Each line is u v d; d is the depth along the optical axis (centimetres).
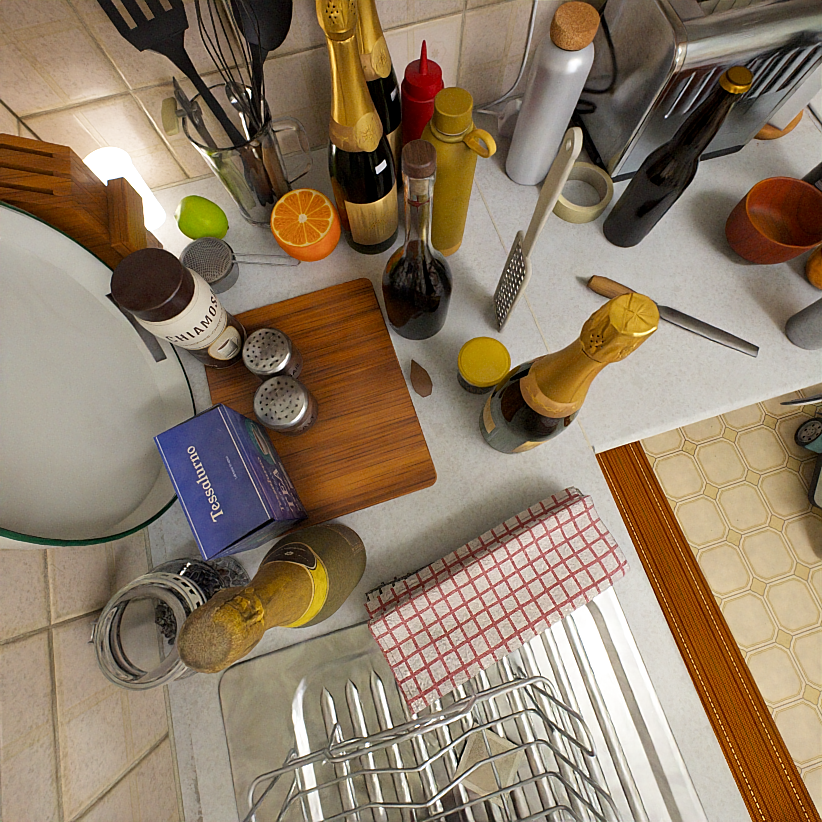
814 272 56.4
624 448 142.9
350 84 38.6
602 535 44.0
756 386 54.5
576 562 43.1
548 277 59.4
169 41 42.1
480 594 42.4
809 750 119.3
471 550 45.2
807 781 117.3
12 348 37.3
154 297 39.3
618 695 45.8
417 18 53.0
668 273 59.2
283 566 29.3
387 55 46.3
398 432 52.5
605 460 141.9
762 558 133.2
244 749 44.5
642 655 46.5
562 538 43.6
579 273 59.5
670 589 130.8
